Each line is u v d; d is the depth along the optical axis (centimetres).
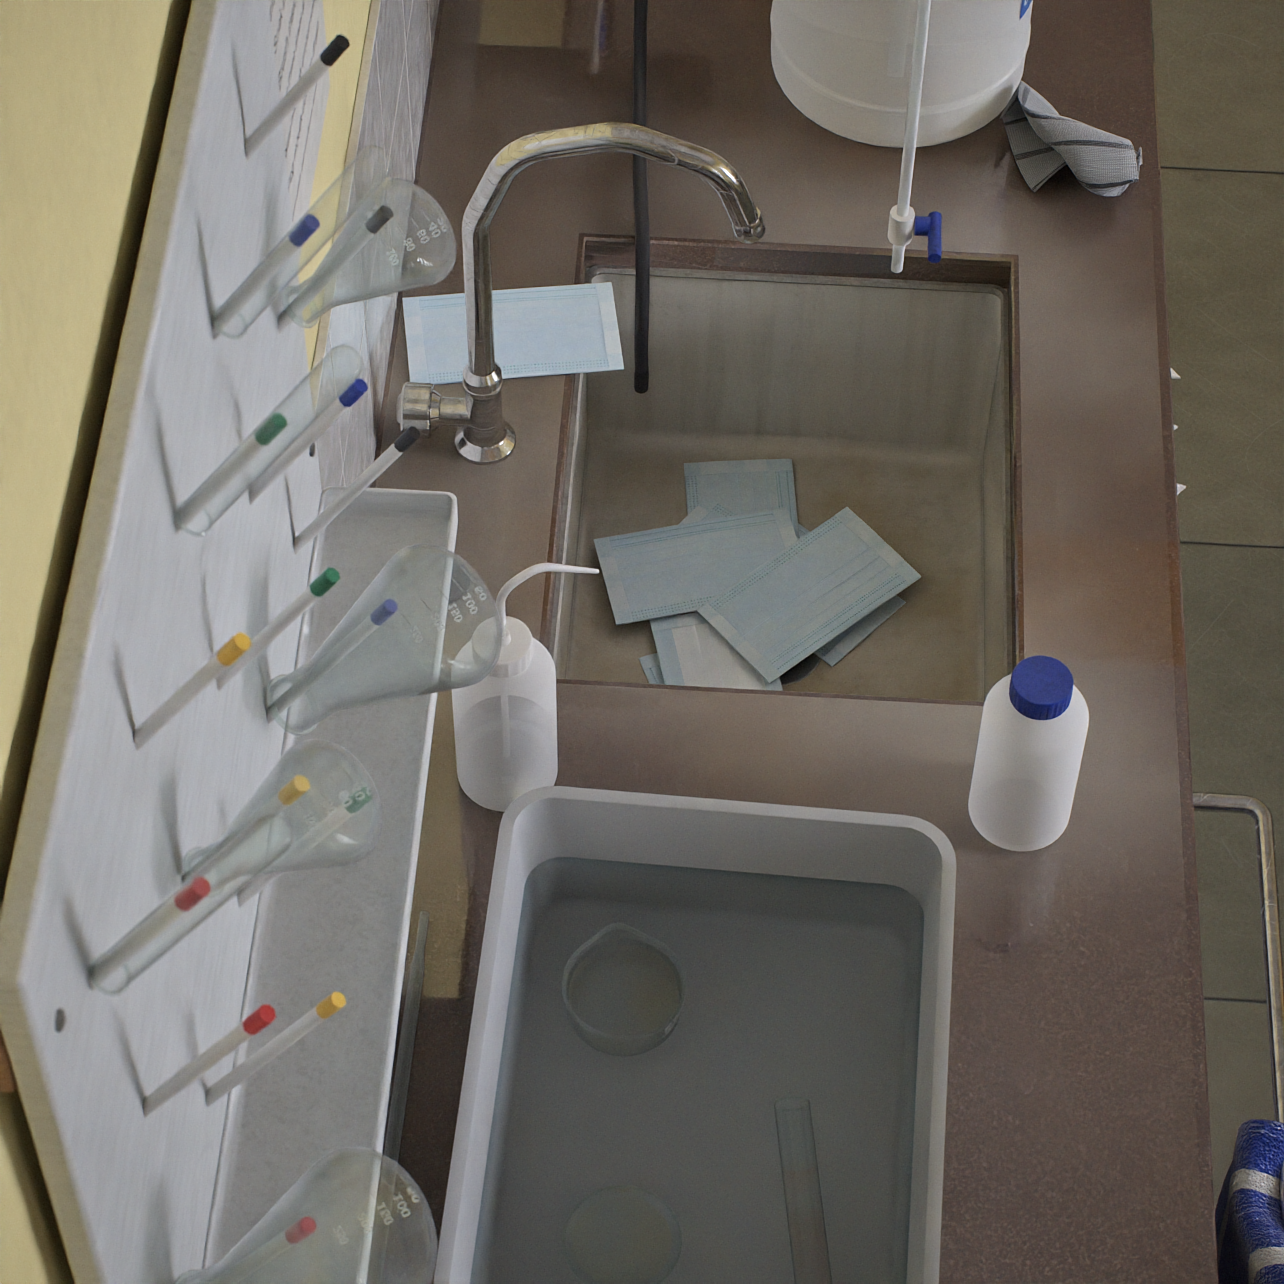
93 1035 144.4
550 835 225.9
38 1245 147.5
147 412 149.4
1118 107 283.2
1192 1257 217.0
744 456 291.6
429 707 202.3
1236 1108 323.6
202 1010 174.8
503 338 265.5
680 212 275.0
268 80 180.7
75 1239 147.0
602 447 291.7
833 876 226.5
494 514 255.0
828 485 289.8
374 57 244.2
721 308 278.9
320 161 223.1
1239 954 334.4
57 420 142.2
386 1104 187.1
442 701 244.0
